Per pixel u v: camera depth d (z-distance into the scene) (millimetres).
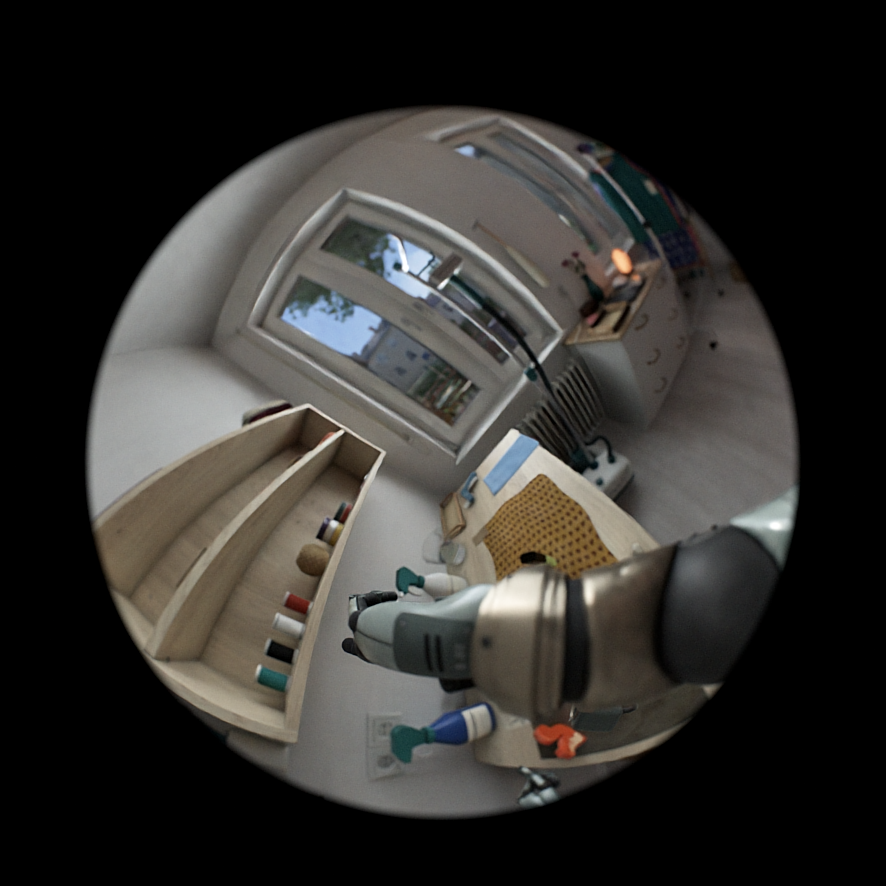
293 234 297
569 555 323
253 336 564
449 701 218
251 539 224
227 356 554
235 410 462
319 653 198
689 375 428
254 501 226
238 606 148
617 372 612
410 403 1027
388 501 804
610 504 297
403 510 824
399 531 697
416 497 986
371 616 67
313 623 157
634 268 334
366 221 423
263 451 418
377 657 53
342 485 667
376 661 53
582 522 339
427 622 58
